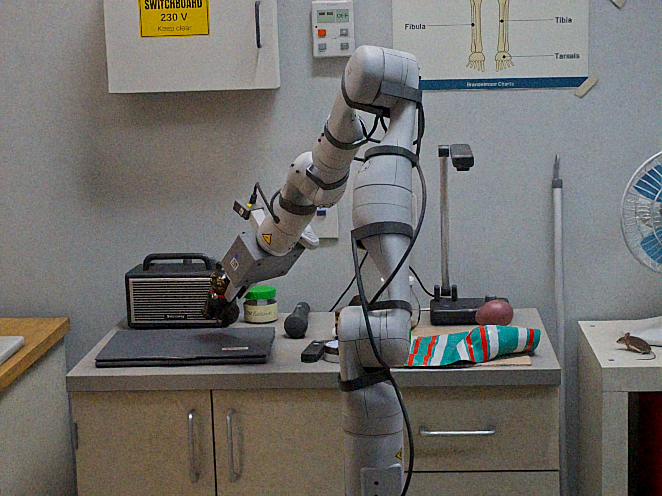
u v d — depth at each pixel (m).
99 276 2.981
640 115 2.842
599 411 2.571
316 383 2.435
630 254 2.894
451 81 2.855
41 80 2.915
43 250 2.980
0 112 2.933
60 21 2.891
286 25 2.860
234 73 2.790
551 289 2.918
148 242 2.961
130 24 2.788
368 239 1.989
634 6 2.804
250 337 2.629
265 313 2.828
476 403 2.449
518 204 2.891
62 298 2.996
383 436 1.956
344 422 1.981
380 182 1.995
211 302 2.603
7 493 2.555
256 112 2.896
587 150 2.862
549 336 2.936
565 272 2.910
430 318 2.768
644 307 2.911
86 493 2.529
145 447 2.506
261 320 2.828
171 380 2.453
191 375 2.449
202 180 2.929
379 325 1.931
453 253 2.919
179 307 2.789
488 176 2.886
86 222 2.962
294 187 2.352
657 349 2.639
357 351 1.936
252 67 2.786
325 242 2.934
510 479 2.469
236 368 2.473
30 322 2.924
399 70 2.053
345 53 2.843
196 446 2.499
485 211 2.899
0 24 2.900
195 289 2.779
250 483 2.504
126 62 2.802
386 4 2.838
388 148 2.017
